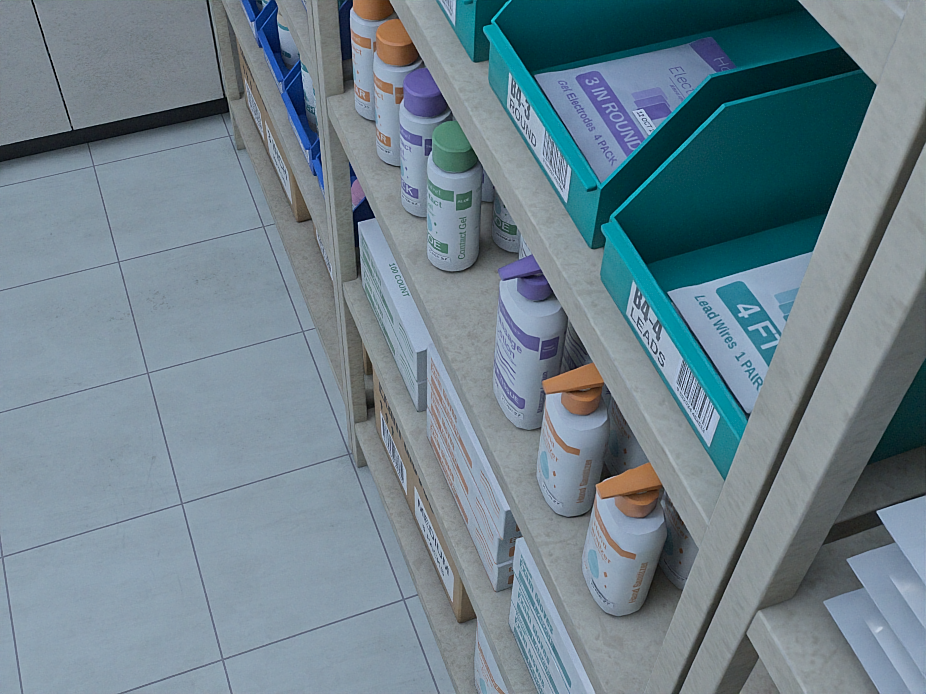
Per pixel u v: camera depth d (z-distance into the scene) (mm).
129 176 2512
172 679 1805
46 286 2308
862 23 405
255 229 2420
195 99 2503
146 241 2392
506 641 1326
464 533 1413
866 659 577
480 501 1301
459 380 1135
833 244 454
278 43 1974
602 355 737
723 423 648
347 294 1653
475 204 1156
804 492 530
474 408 1114
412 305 1470
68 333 2234
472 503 1345
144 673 1810
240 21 2047
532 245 811
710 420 662
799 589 626
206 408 2131
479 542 1369
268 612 1880
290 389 2162
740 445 580
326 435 2099
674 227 750
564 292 774
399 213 1277
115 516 1985
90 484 2023
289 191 2215
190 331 2244
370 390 1992
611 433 1035
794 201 778
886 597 549
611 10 876
